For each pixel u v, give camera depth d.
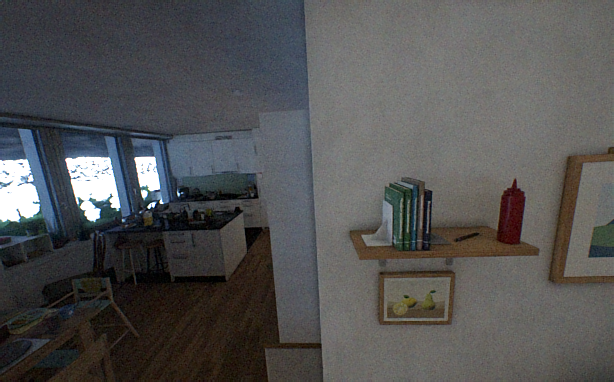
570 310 0.868
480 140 0.772
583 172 0.751
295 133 1.049
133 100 2.335
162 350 2.143
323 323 0.948
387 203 0.725
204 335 2.296
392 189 0.707
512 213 0.647
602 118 0.735
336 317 0.939
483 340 0.916
